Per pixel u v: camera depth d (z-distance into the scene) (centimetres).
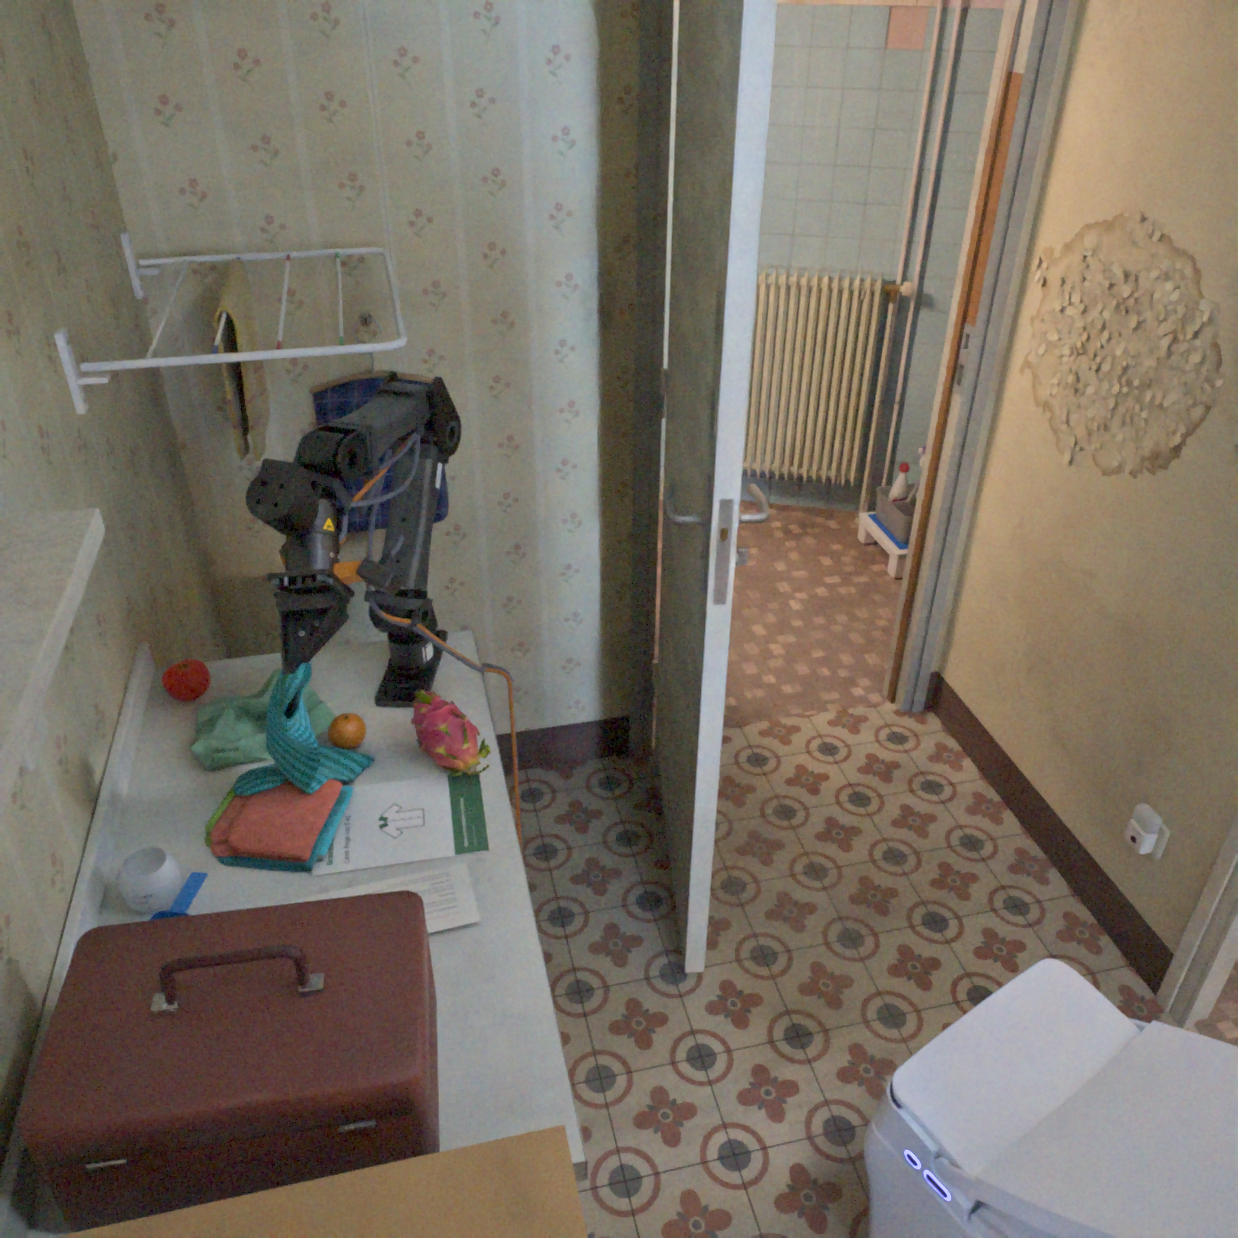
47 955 107.2
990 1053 149.1
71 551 67.6
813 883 240.9
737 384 149.0
